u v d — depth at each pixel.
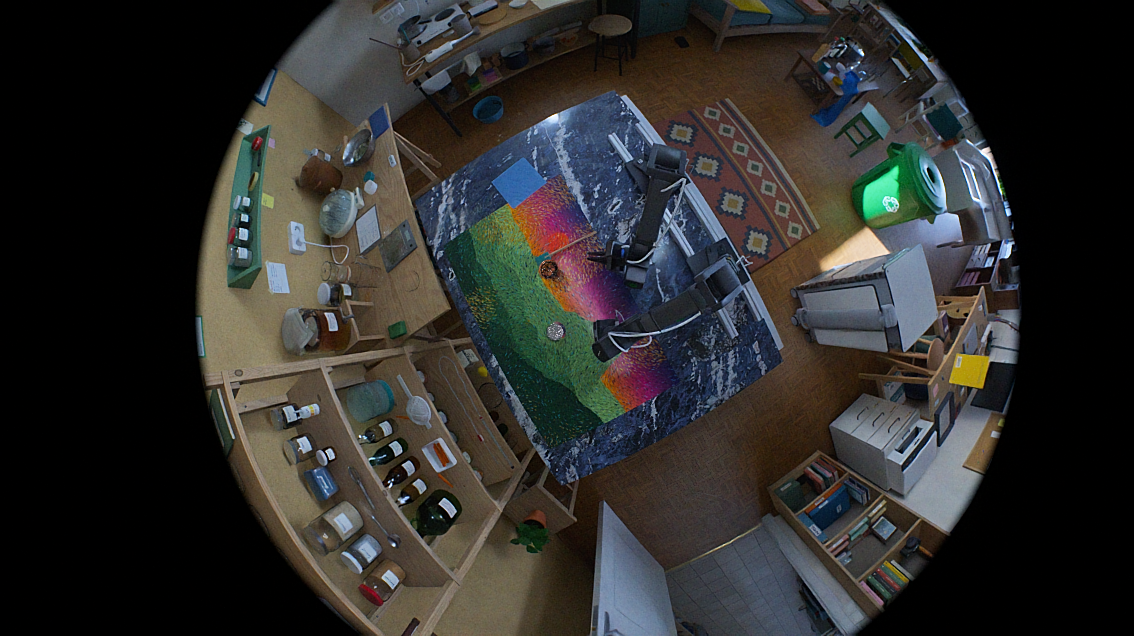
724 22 1.486
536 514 1.231
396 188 1.038
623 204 1.019
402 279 1.022
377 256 1.027
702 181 1.790
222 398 0.210
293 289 0.736
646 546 1.704
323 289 0.830
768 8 1.449
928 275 0.886
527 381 0.997
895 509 0.824
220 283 0.362
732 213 1.781
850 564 0.833
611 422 0.991
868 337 1.030
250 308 0.491
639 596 1.099
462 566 0.575
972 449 0.690
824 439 1.719
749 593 1.660
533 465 1.737
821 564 0.985
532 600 0.977
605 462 0.986
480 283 1.011
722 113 1.808
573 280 1.008
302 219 0.864
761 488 1.712
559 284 1.008
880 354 1.736
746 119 1.805
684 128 1.804
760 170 1.790
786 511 1.416
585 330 1.001
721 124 1.804
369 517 0.514
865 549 0.849
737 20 1.489
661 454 1.733
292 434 0.506
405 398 0.944
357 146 1.012
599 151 1.027
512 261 1.012
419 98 1.731
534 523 1.185
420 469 0.933
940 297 1.527
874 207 1.559
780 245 1.768
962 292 1.553
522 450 1.643
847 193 1.786
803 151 1.801
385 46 1.073
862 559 0.802
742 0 1.338
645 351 0.997
